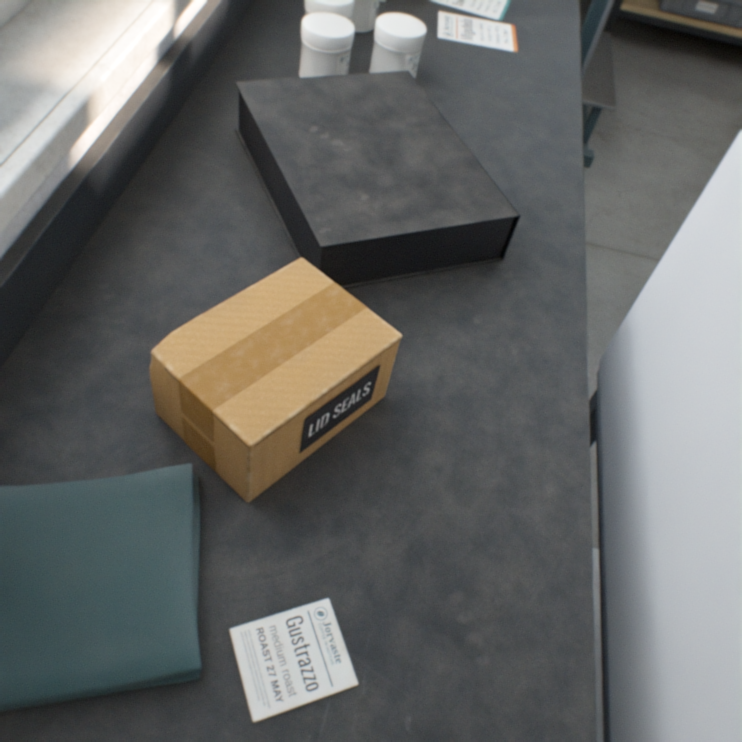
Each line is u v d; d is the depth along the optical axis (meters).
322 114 0.944
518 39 1.342
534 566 0.659
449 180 0.894
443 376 0.787
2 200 0.636
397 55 1.122
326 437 0.698
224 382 0.613
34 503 0.600
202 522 0.636
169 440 0.684
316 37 1.065
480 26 1.349
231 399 0.603
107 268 0.813
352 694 0.564
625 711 0.704
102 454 0.664
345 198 0.839
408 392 0.766
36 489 0.608
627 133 2.977
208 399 0.599
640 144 2.937
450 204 0.863
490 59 1.275
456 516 0.679
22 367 0.711
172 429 0.692
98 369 0.723
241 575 0.611
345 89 0.993
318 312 0.682
